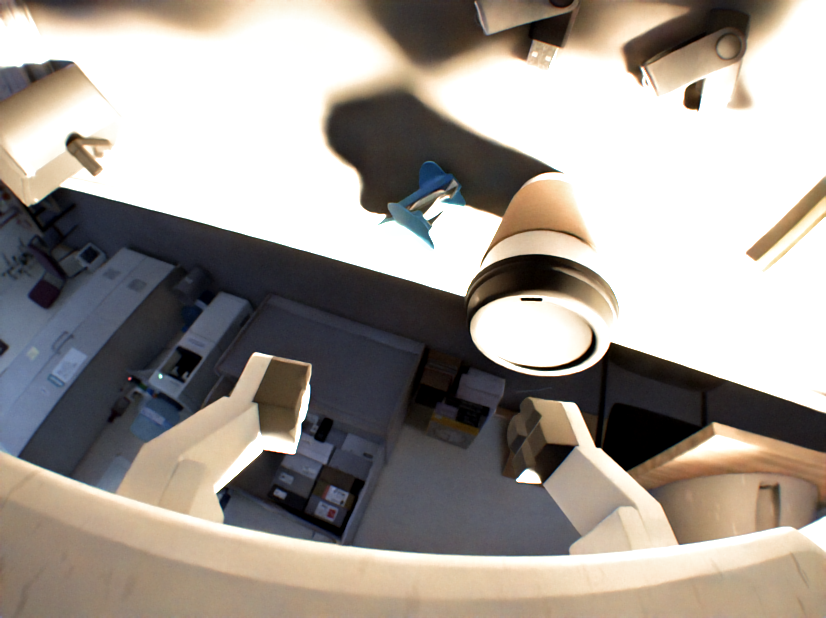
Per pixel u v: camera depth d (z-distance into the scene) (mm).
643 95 142
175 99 235
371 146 219
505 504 2207
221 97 223
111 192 353
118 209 2469
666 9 111
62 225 3180
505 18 133
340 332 2401
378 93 191
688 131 144
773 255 160
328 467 1997
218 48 193
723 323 216
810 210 138
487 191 216
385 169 229
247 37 183
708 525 315
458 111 184
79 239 3259
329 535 1696
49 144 212
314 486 1940
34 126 202
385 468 2340
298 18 168
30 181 207
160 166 300
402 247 278
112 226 2724
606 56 136
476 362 2301
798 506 270
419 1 146
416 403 2653
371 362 2268
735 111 127
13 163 191
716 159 147
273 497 1865
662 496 386
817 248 140
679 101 137
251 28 178
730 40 102
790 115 115
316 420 2066
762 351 217
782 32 94
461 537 2073
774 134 125
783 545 52
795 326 189
